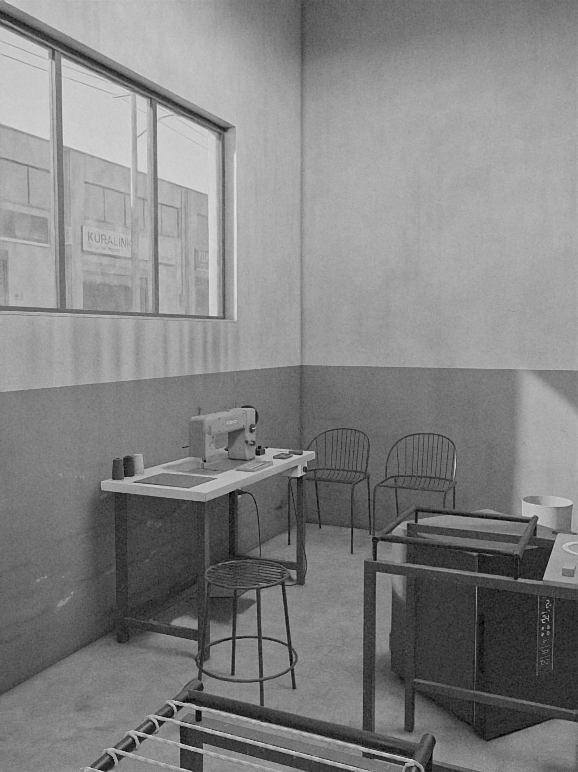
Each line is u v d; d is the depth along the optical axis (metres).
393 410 5.182
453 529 2.495
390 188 5.094
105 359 3.389
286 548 4.850
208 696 1.189
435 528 2.521
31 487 2.985
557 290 4.679
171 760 2.429
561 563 2.062
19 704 2.796
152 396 3.738
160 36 3.711
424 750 1.035
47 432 3.059
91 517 3.331
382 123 5.090
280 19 4.972
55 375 3.093
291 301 5.270
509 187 4.763
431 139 4.956
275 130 4.951
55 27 3.034
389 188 5.097
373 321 5.204
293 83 5.193
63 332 3.129
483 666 2.568
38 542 3.030
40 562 3.044
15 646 2.930
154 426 3.762
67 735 2.579
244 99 4.540
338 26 5.181
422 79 4.957
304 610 3.756
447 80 4.888
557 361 4.704
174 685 2.949
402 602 2.942
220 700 1.178
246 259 4.625
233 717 1.115
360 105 5.149
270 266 4.941
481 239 4.857
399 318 5.123
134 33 3.517
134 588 3.645
